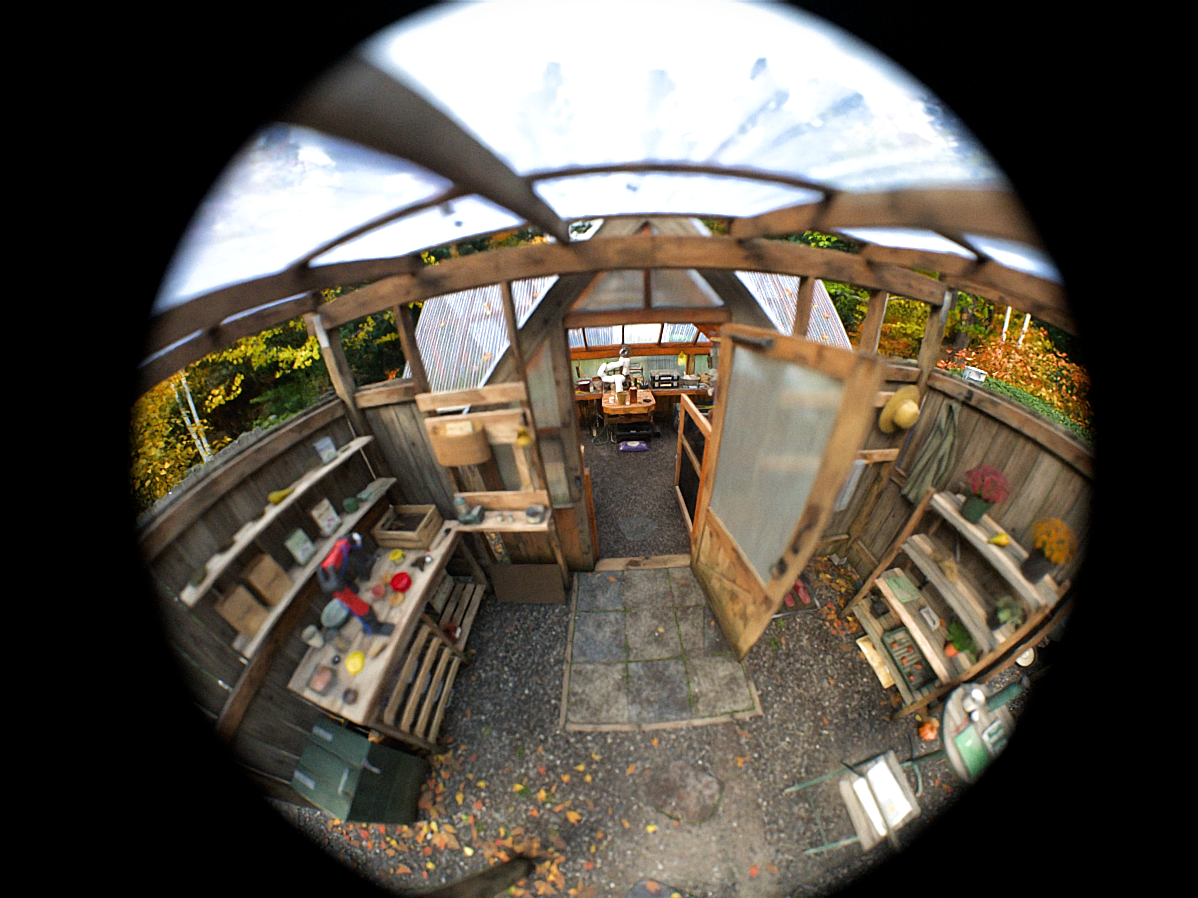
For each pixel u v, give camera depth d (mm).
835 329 2475
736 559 1552
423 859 571
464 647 1772
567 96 210
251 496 776
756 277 2685
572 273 1101
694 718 1333
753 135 290
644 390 4250
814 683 1366
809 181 416
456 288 1081
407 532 1472
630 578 2292
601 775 1096
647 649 1751
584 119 279
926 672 1021
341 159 205
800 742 1086
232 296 310
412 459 1635
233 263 271
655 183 629
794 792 859
